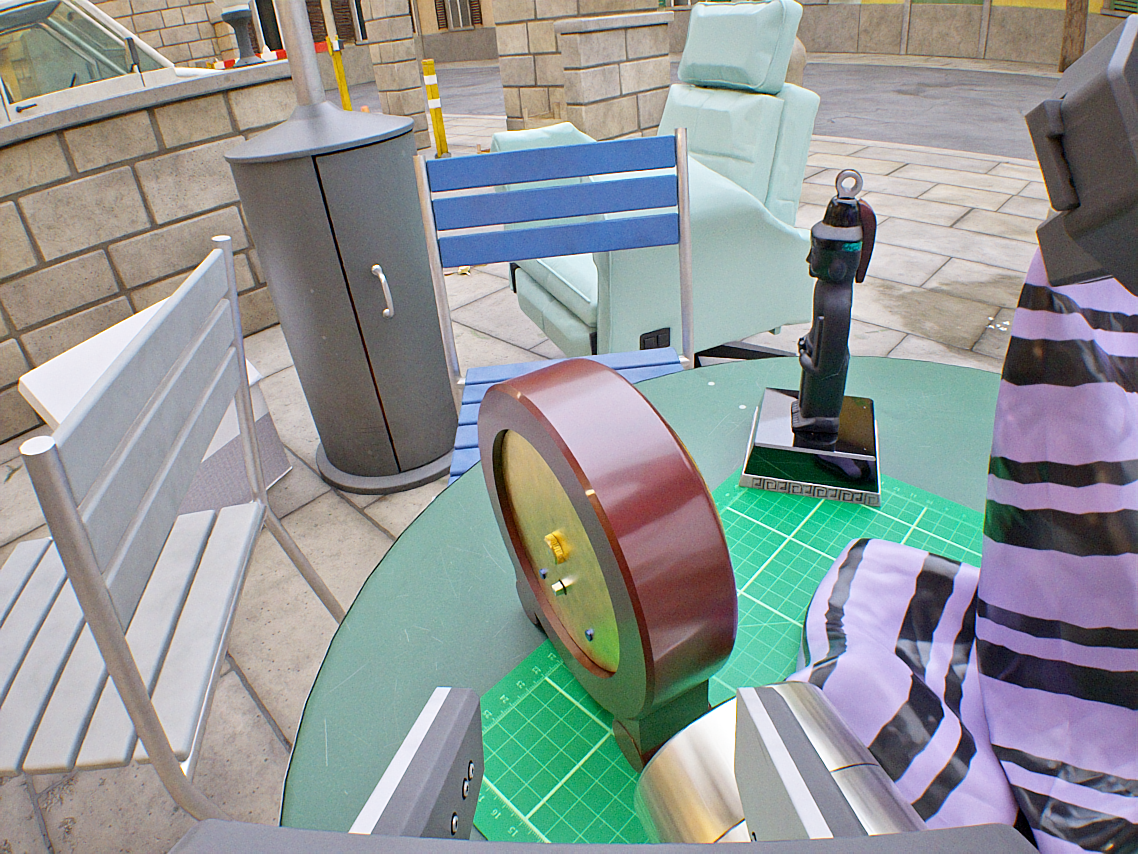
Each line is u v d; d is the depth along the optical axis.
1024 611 0.219
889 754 0.213
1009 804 0.204
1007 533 0.221
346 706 0.289
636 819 0.234
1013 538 0.219
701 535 0.194
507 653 0.308
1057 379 0.197
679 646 0.195
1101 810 0.181
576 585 0.242
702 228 1.344
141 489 0.503
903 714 0.216
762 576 0.329
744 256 1.456
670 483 0.195
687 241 1.081
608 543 0.187
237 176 1.256
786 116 1.493
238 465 1.547
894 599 0.292
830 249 0.320
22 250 1.854
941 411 0.442
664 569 0.189
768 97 1.460
